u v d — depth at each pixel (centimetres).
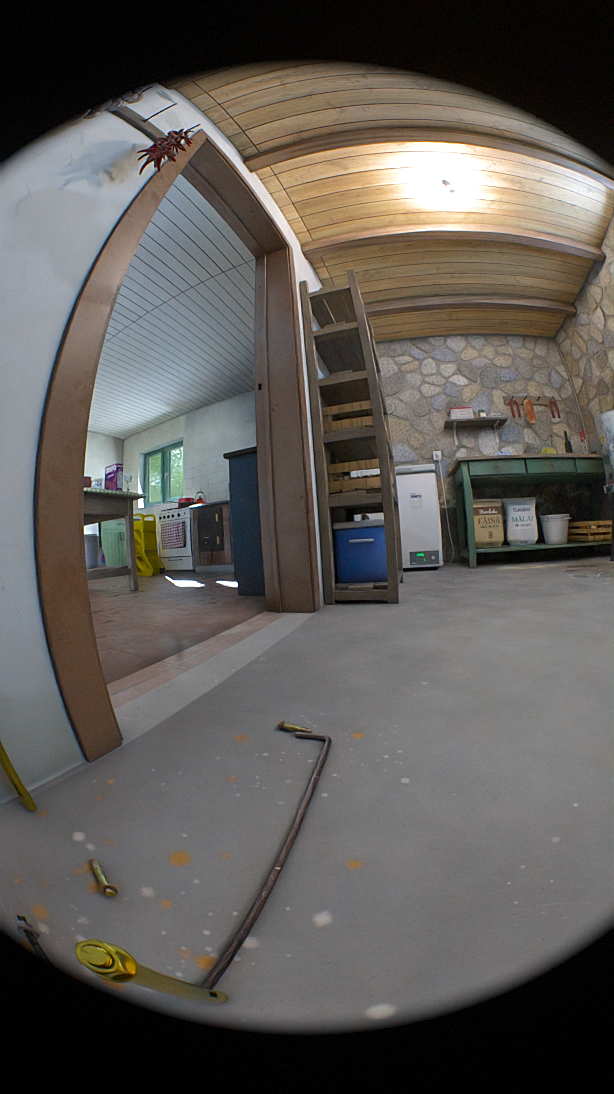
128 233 29.7
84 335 30.0
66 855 11.4
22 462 25.7
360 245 138.9
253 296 204.8
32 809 15.2
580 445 217.2
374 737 38.2
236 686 58.5
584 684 35.7
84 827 16.5
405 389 281.0
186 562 368.0
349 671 63.4
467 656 61.9
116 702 47.6
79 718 29.0
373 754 34.2
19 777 17.7
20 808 14.4
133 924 6.5
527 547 199.5
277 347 123.1
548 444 232.3
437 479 276.0
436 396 270.1
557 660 48.0
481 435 257.2
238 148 52.4
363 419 134.5
